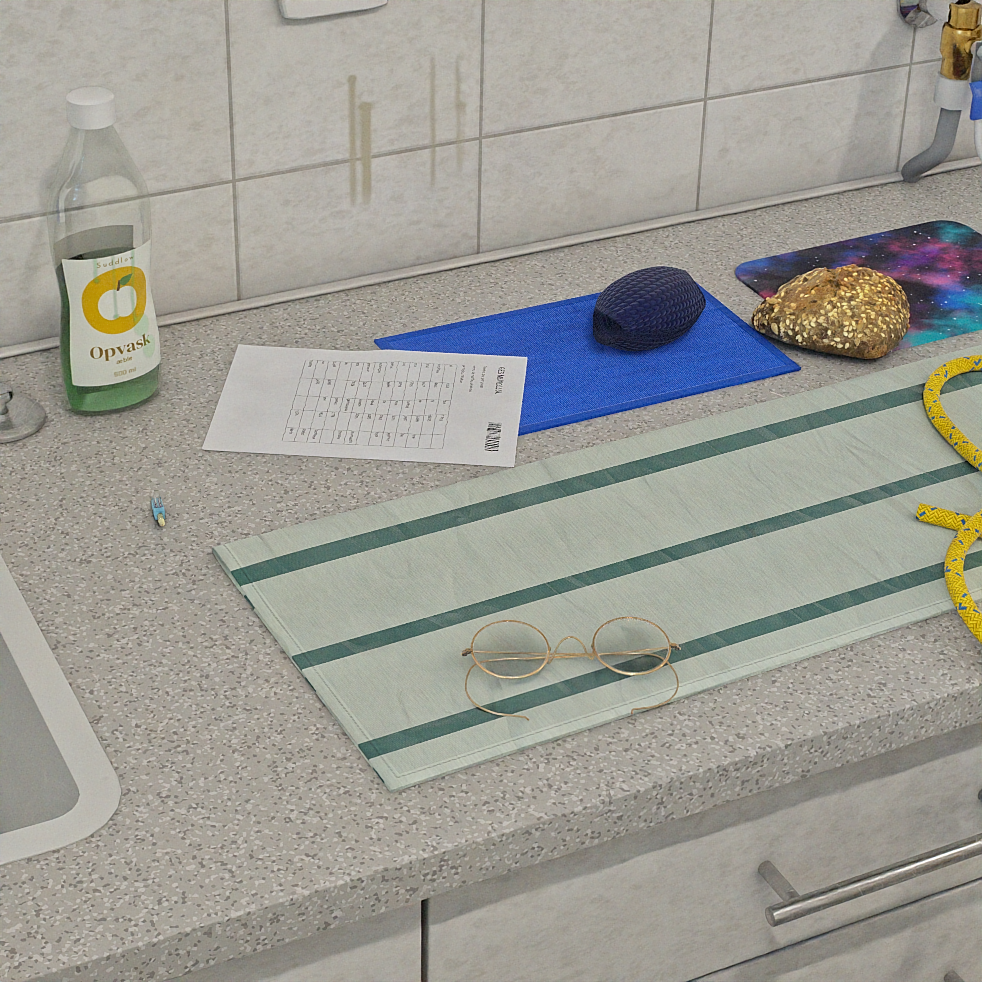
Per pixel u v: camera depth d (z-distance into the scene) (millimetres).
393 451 1459
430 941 1184
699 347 1589
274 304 1638
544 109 1675
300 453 1455
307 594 1311
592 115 1698
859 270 1607
